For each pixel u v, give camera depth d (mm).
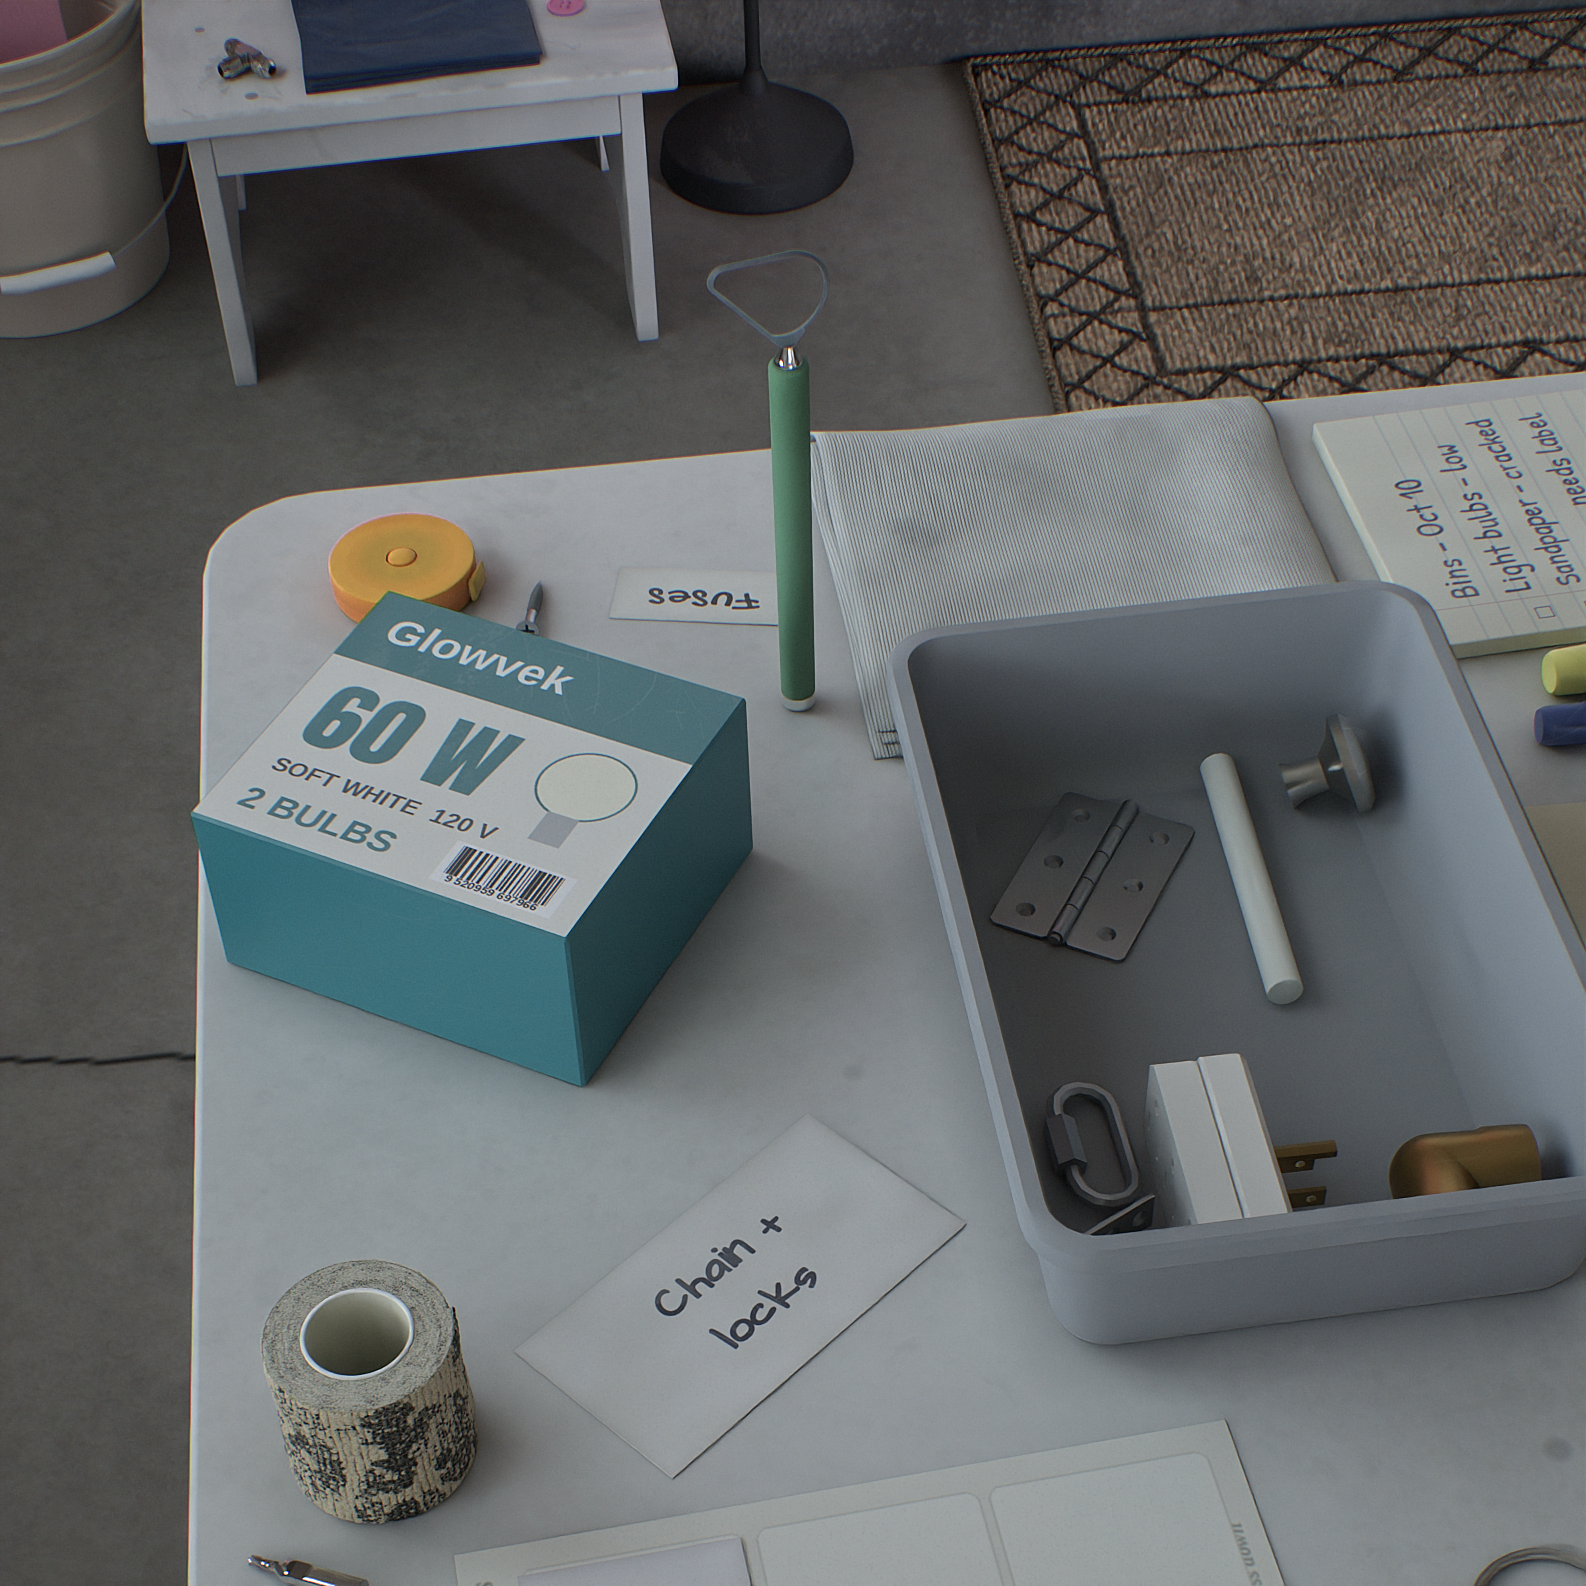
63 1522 1632
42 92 2226
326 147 2194
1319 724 916
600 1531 741
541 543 1006
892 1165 818
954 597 972
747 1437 759
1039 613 966
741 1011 859
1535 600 961
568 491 1025
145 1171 1800
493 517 1016
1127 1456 751
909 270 2422
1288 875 885
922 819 827
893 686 862
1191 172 2496
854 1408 764
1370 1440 753
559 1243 803
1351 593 884
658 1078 842
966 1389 767
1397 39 2627
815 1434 759
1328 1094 827
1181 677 896
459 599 977
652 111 2597
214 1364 779
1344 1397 762
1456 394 1048
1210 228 2438
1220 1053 838
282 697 957
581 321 2387
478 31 2191
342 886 821
